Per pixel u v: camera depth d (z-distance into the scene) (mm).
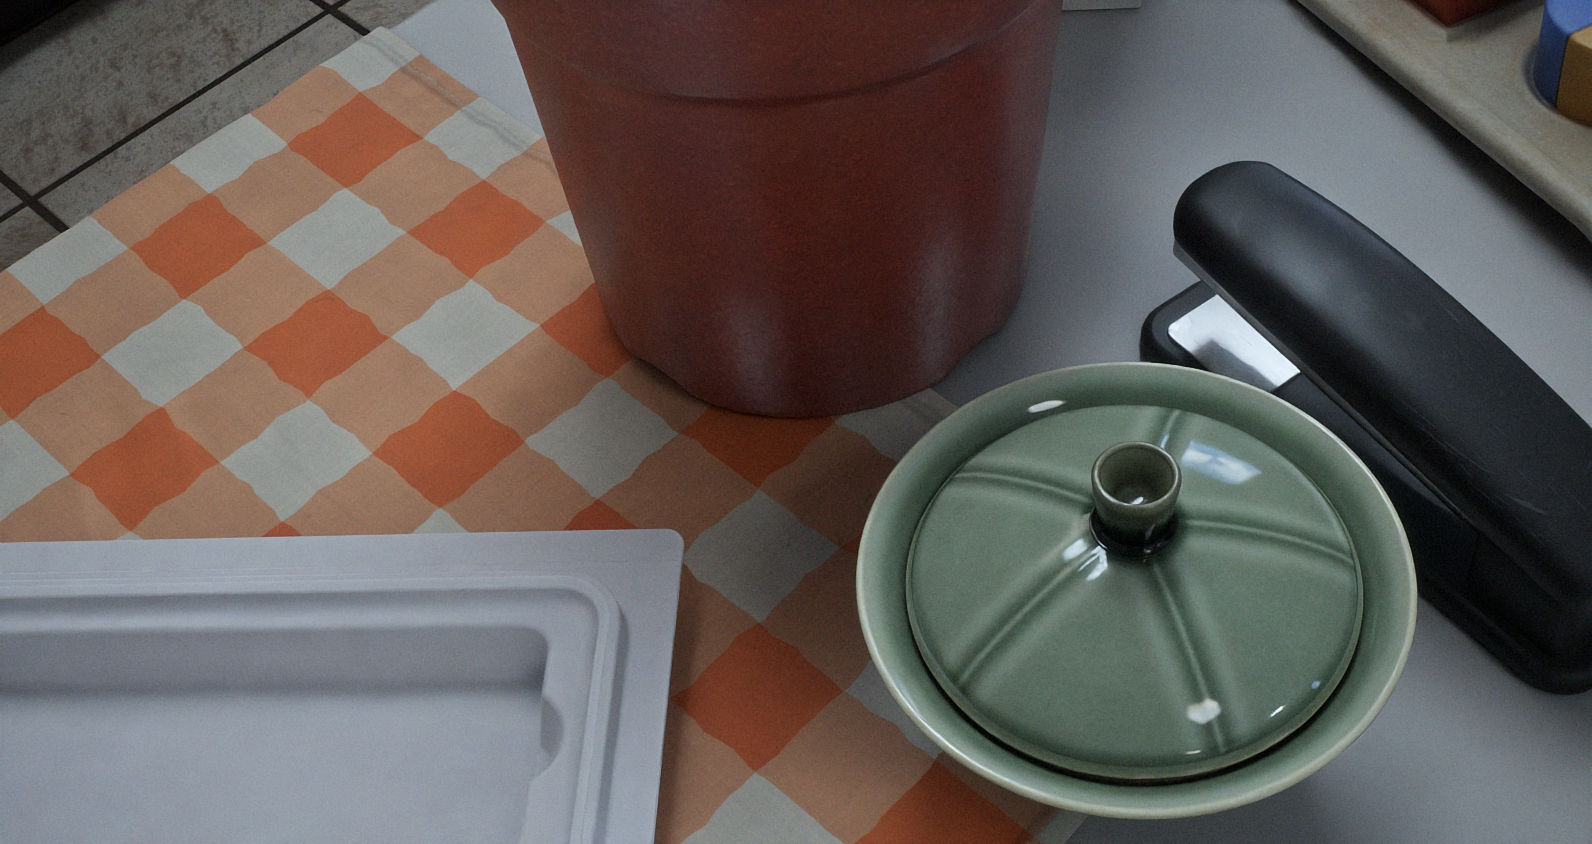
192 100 1855
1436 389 455
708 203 468
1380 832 445
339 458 542
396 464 538
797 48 422
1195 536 405
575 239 588
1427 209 566
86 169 1803
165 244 601
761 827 459
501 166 611
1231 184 497
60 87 1882
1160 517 394
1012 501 420
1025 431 442
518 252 587
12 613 491
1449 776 453
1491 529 448
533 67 472
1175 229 499
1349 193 573
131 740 486
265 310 580
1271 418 444
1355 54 611
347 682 491
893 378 523
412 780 472
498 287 578
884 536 433
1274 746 413
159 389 564
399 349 566
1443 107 574
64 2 1955
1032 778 392
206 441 550
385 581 482
